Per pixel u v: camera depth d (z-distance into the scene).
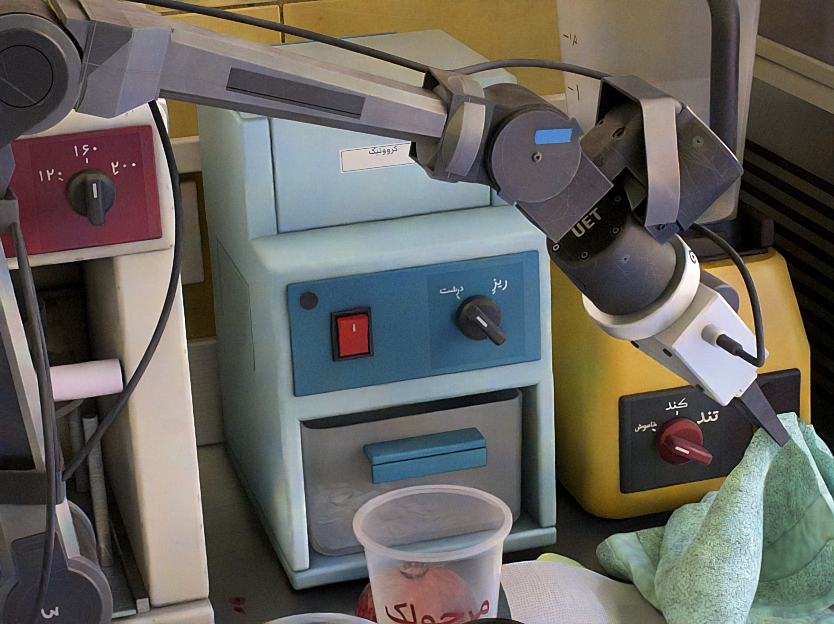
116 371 1.152
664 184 1.015
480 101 0.981
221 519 1.394
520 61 1.037
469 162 0.984
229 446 1.467
